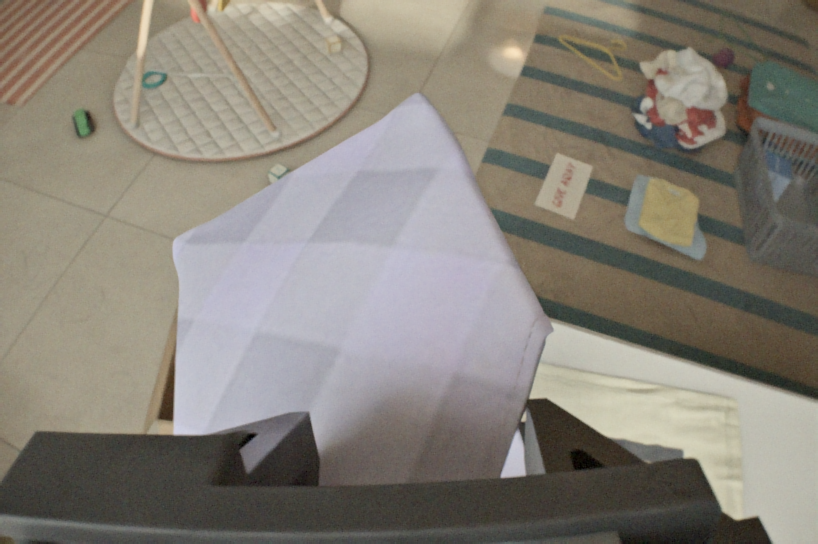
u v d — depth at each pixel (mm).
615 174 1578
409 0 2077
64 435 75
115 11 2039
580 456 102
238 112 1657
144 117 1645
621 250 1425
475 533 58
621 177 1572
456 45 1912
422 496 63
